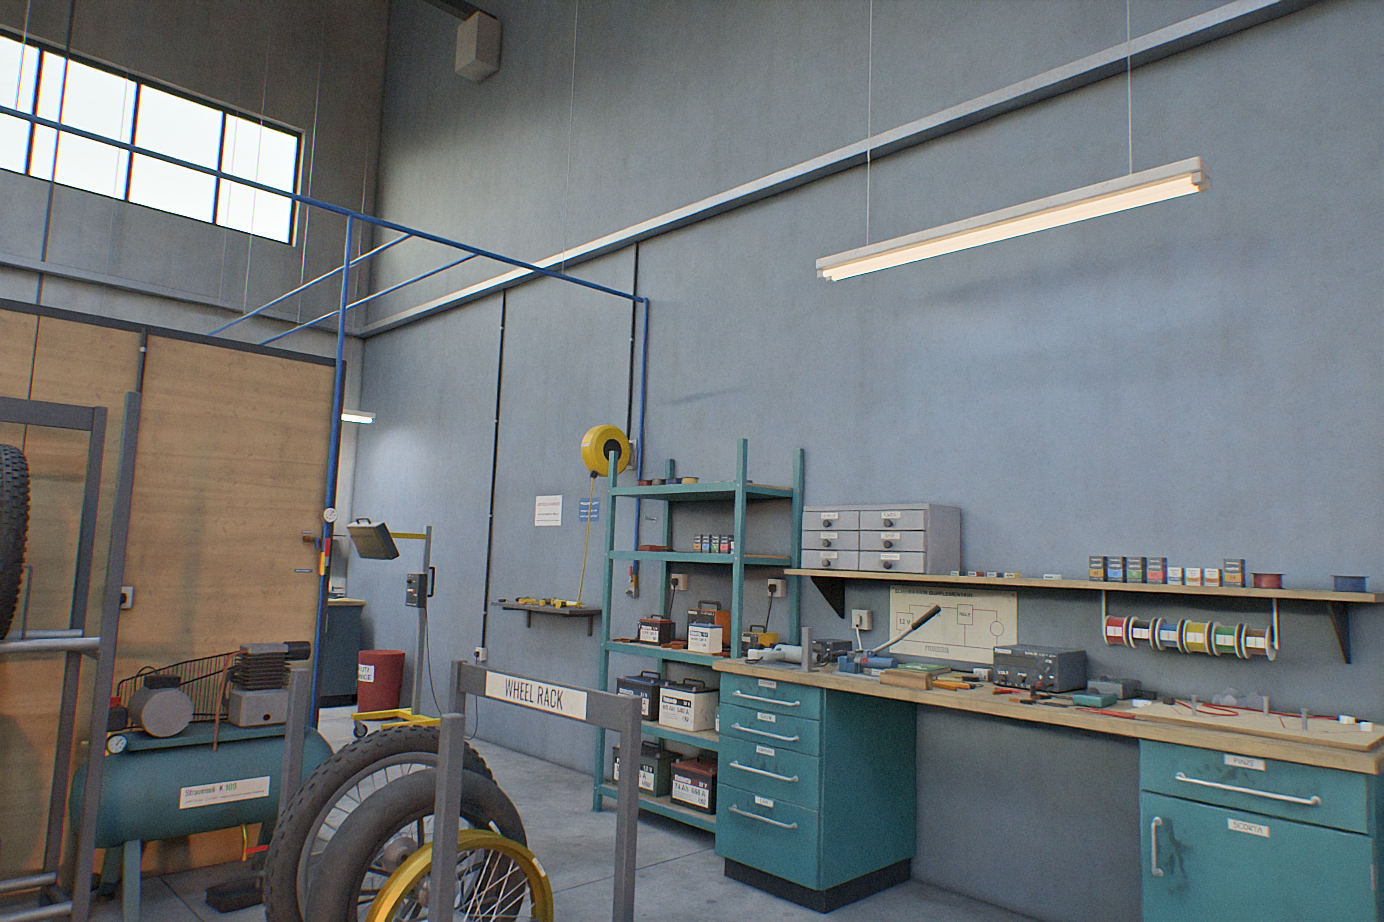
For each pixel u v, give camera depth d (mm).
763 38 4997
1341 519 2871
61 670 3377
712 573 4864
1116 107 3528
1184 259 3290
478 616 6526
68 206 6863
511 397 6503
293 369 4033
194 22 7556
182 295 7294
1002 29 3925
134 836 3109
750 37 5073
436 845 1867
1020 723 3557
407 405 7684
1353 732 2462
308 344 8084
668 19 5627
